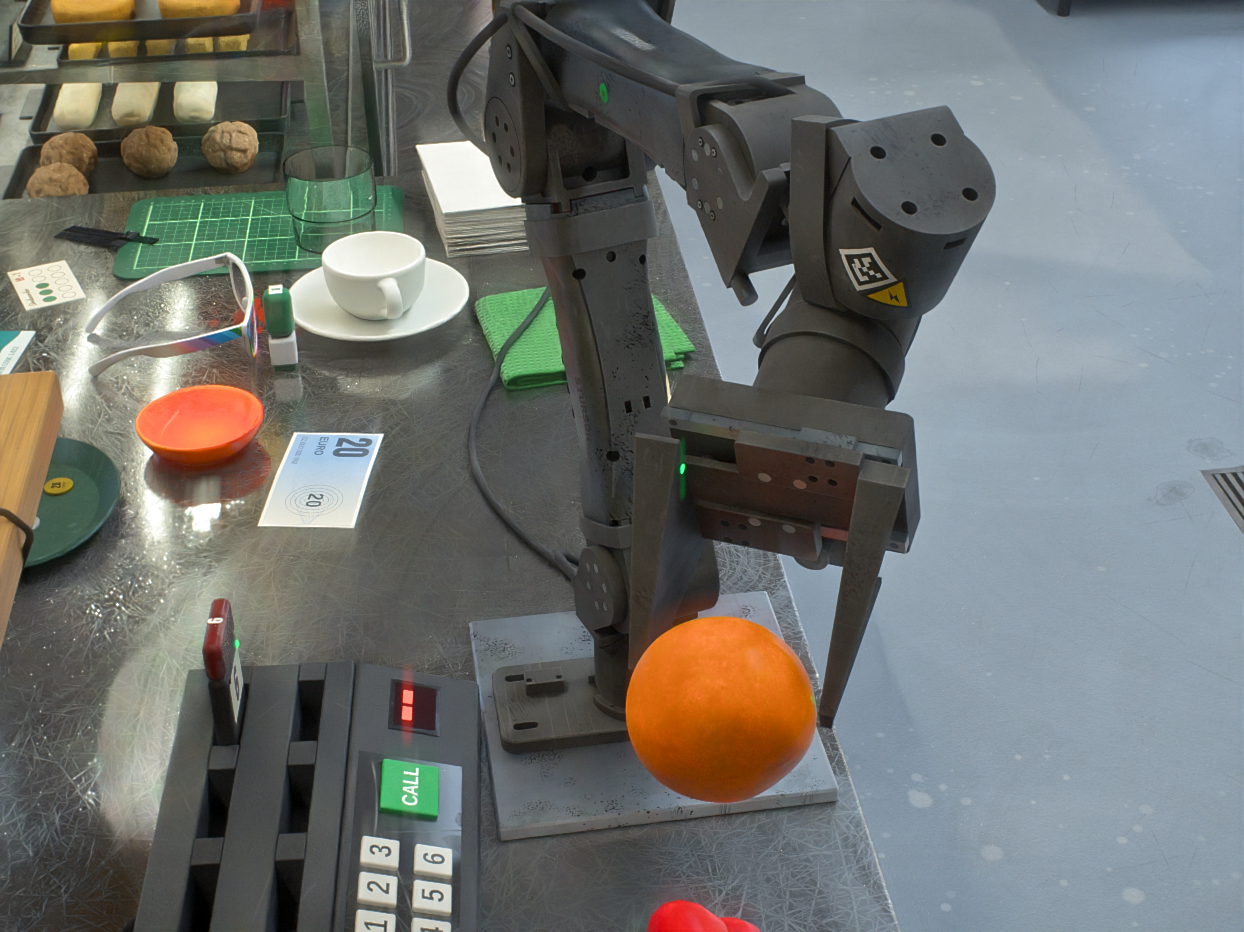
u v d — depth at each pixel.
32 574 1.355
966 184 0.751
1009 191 4.093
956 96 4.563
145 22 1.897
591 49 0.905
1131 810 2.458
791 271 3.786
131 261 1.776
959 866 2.377
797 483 0.757
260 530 1.398
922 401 3.347
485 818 1.135
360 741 1.120
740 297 0.845
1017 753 2.555
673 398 0.776
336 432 1.514
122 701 1.233
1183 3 5.103
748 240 0.824
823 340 0.787
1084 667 2.709
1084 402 3.335
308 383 1.582
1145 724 2.601
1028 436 3.242
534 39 1.014
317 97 1.910
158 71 1.886
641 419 1.095
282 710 1.142
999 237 3.902
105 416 1.541
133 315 1.690
